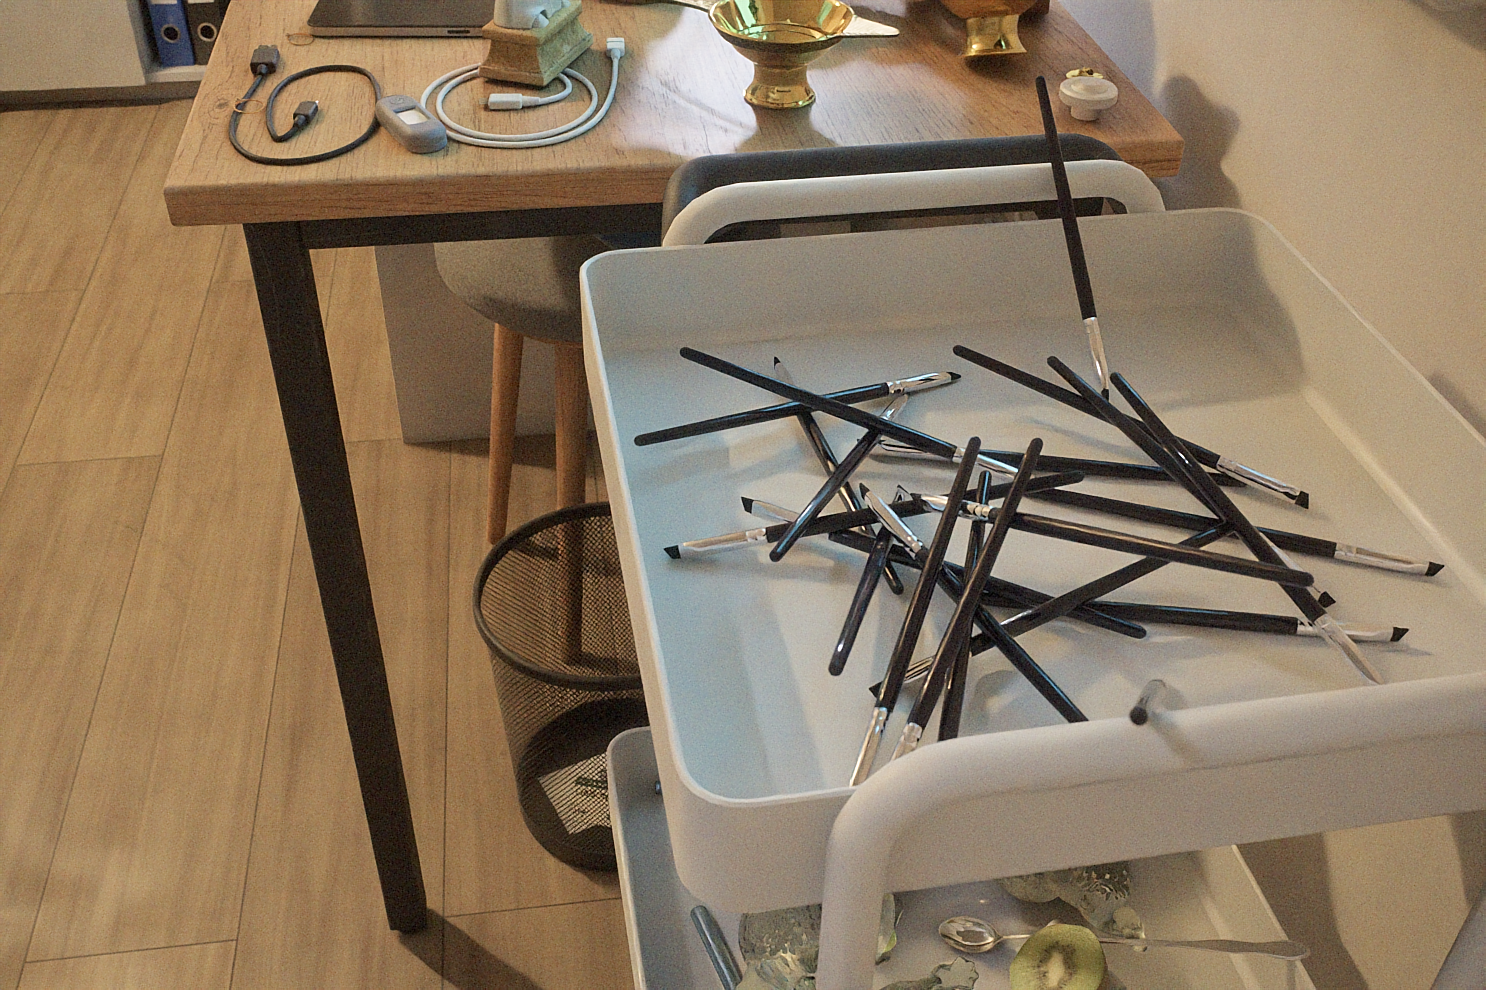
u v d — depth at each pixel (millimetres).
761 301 722
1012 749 417
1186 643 561
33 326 2118
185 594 1670
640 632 524
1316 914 886
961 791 414
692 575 588
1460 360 706
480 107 932
